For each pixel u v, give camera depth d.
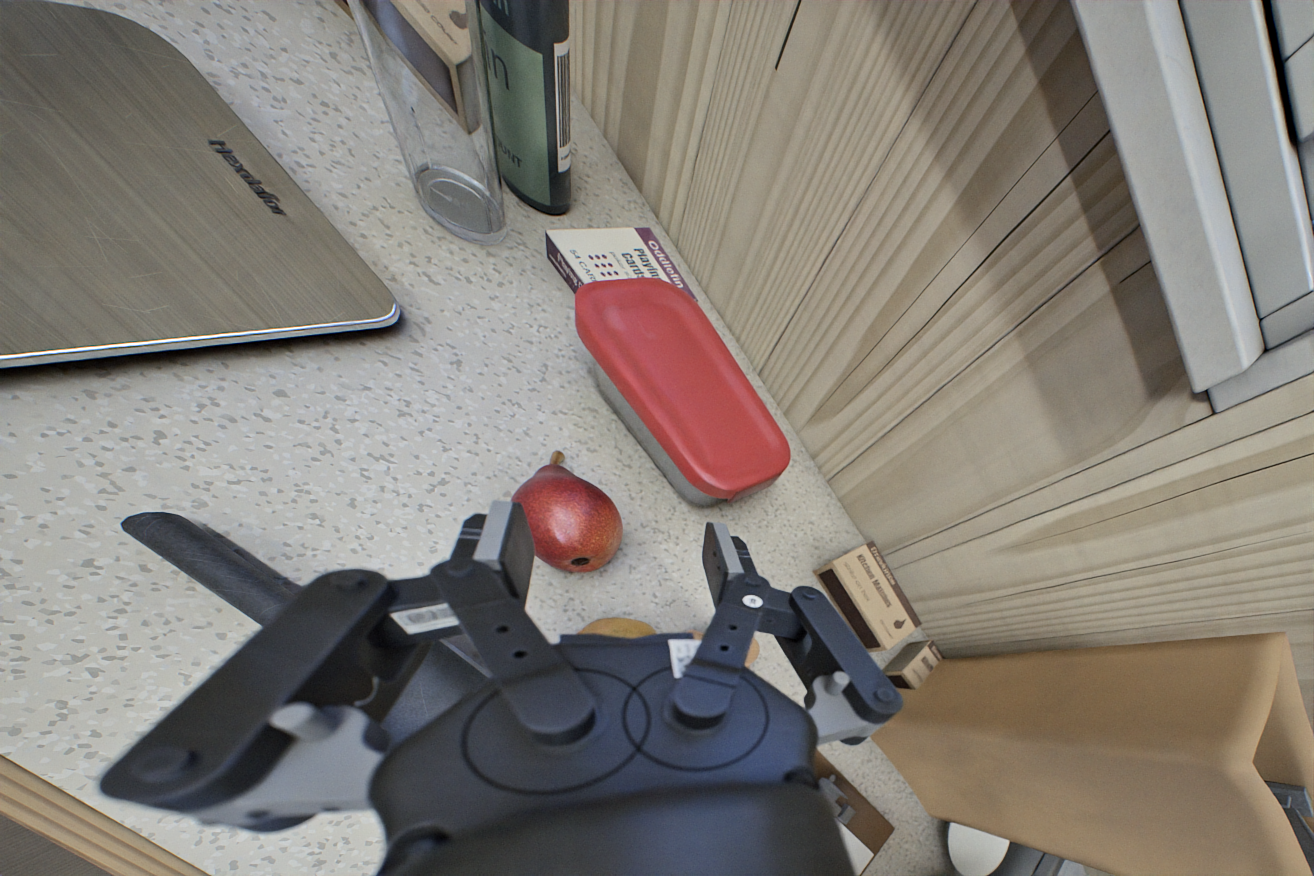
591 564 0.259
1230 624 0.271
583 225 0.309
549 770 0.069
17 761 0.172
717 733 0.083
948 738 0.321
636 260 0.308
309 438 0.225
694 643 0.099
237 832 0.201
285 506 0.218
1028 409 0.264
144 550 0.193
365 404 0.238
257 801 0.060
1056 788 0.292
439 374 0.257
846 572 0.374
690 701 0.077
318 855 0.215
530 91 0.234
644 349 0.263
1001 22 0.175
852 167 0.240
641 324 0.263
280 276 0.211
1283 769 0.264
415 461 0.247
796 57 0.224
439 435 0.254
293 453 0.221
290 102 0.231
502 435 0.272
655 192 0.330
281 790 0.061
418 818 0.059
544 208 0.292
